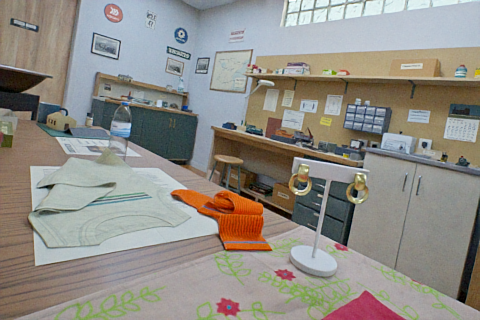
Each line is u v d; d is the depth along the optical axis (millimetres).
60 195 448
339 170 390
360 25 2634
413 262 1722
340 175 391
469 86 1982
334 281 363
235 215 447
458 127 2005
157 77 4280
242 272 344
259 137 2655
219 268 344
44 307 237
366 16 2601
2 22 3007
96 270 299
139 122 3645
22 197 443
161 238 392
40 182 502
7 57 3081
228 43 4020
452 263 1587
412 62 2098
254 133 2863
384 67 2413
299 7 3251
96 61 3634
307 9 3168
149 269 318
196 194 600
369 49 2551
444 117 2072
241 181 3165
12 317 222
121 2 3737
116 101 3374
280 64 3251
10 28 3061
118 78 3792
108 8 3630
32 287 257
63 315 232
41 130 1047
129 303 259
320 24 2949
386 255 1834
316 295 325
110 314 242
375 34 2525
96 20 3558
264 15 3555
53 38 3351
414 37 2294
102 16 3600
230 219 442
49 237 339
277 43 3353
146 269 316
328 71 2589
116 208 460
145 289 282
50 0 3272
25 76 1751
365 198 387
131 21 3869
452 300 364
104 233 375
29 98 1947
